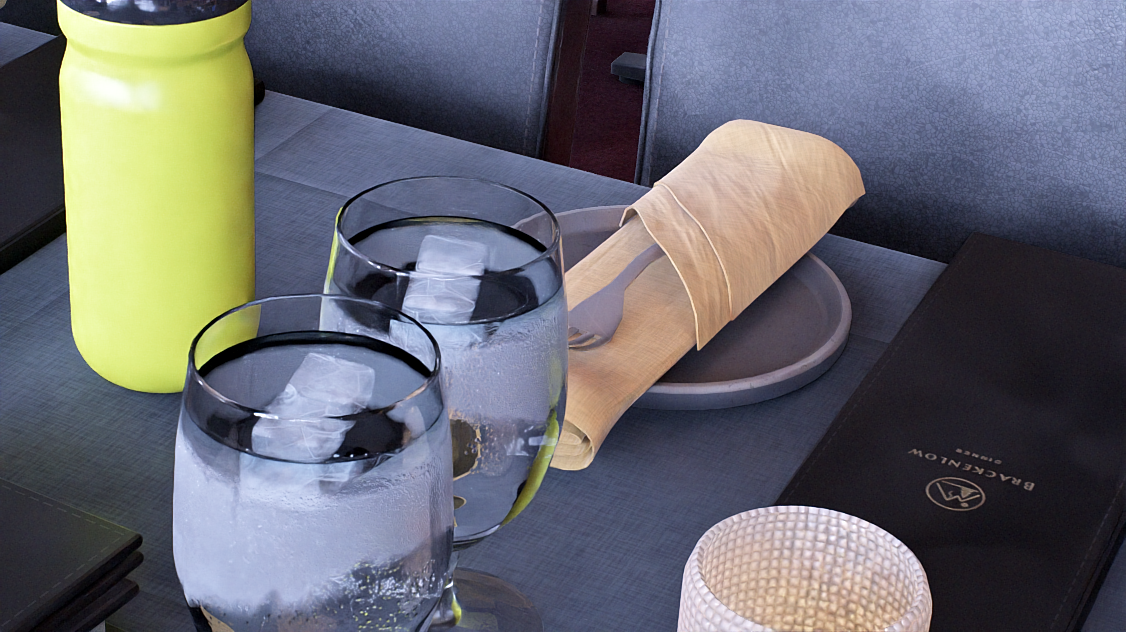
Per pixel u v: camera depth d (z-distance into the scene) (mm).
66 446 890
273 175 1110
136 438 898
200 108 858
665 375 942
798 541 711
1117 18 1138
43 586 742
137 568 823
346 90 1331
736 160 1057
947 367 960
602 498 881
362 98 1329
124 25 836
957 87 1182
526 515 868
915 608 662
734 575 711
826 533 708
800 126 1228
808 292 1013
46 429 900
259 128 1156
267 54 1345
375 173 1118
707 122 1253
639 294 964
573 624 810
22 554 757
